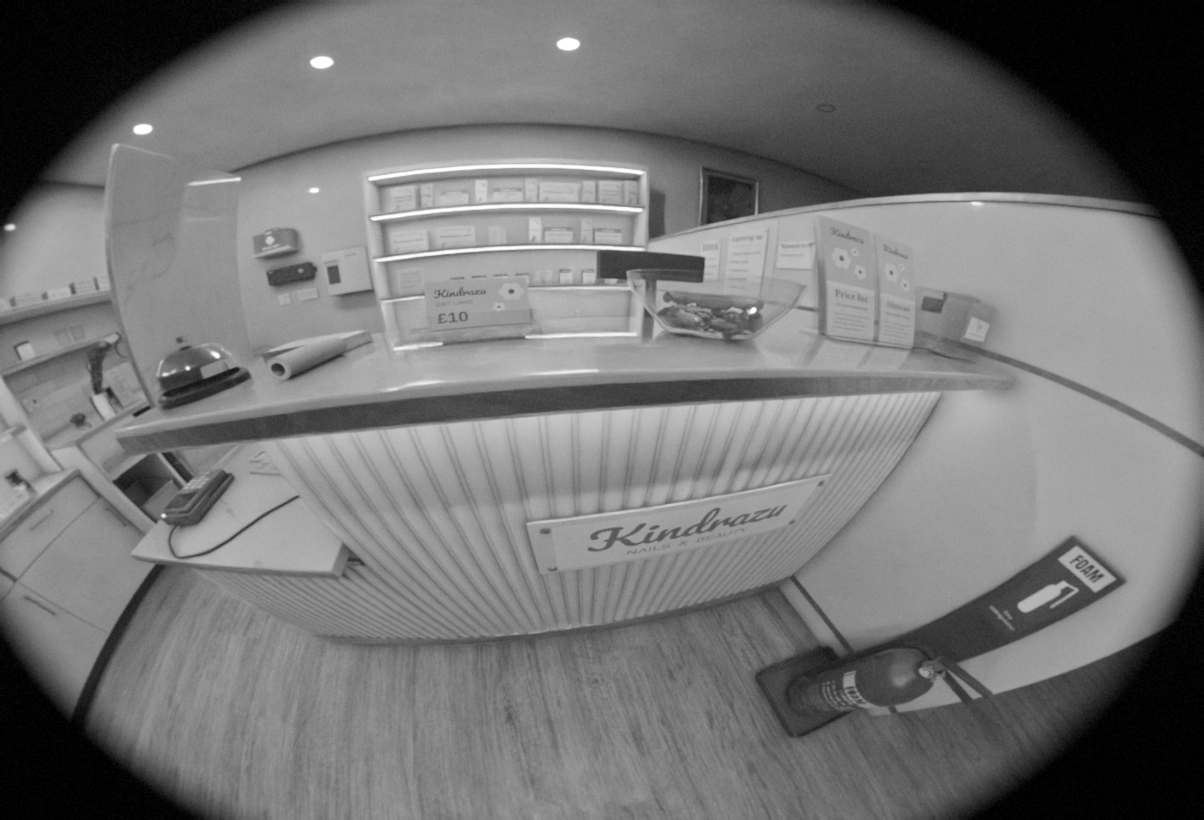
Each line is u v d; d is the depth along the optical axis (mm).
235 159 669
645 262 401
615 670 709
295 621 558
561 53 454
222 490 439
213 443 134
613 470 365
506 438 312
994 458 337
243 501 428
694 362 183
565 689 648
